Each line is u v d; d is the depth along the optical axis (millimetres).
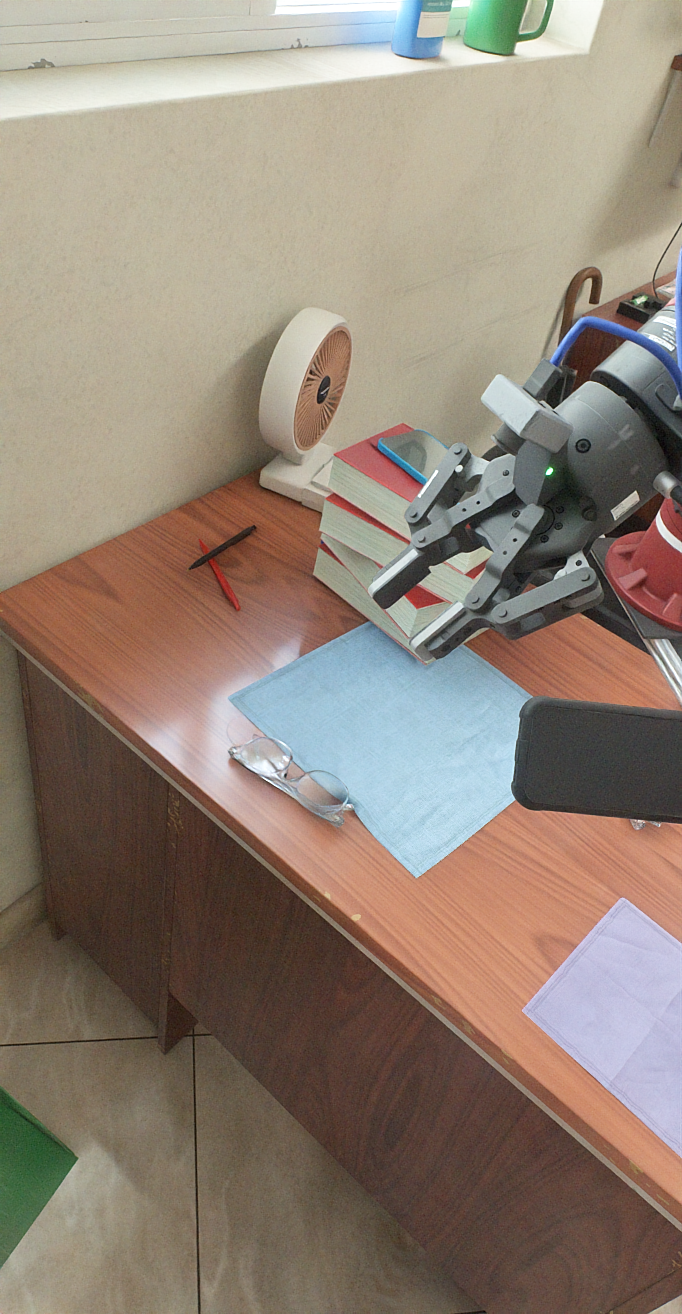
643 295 1957
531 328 1792
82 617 1041
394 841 881
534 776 644
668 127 1766
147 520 1210
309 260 1172
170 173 932
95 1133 1347
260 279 1121
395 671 1051
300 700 996
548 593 494
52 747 1155
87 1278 1220
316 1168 1358
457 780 948
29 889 1498
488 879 867
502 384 457
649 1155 708
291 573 1153
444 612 519
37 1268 1220
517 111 1346
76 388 992
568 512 507
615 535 1701
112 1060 1424
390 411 1546
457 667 1071
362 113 1098
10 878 1435
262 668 1024
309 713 985
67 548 1121
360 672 1041
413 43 1162
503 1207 920
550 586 495
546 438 459
